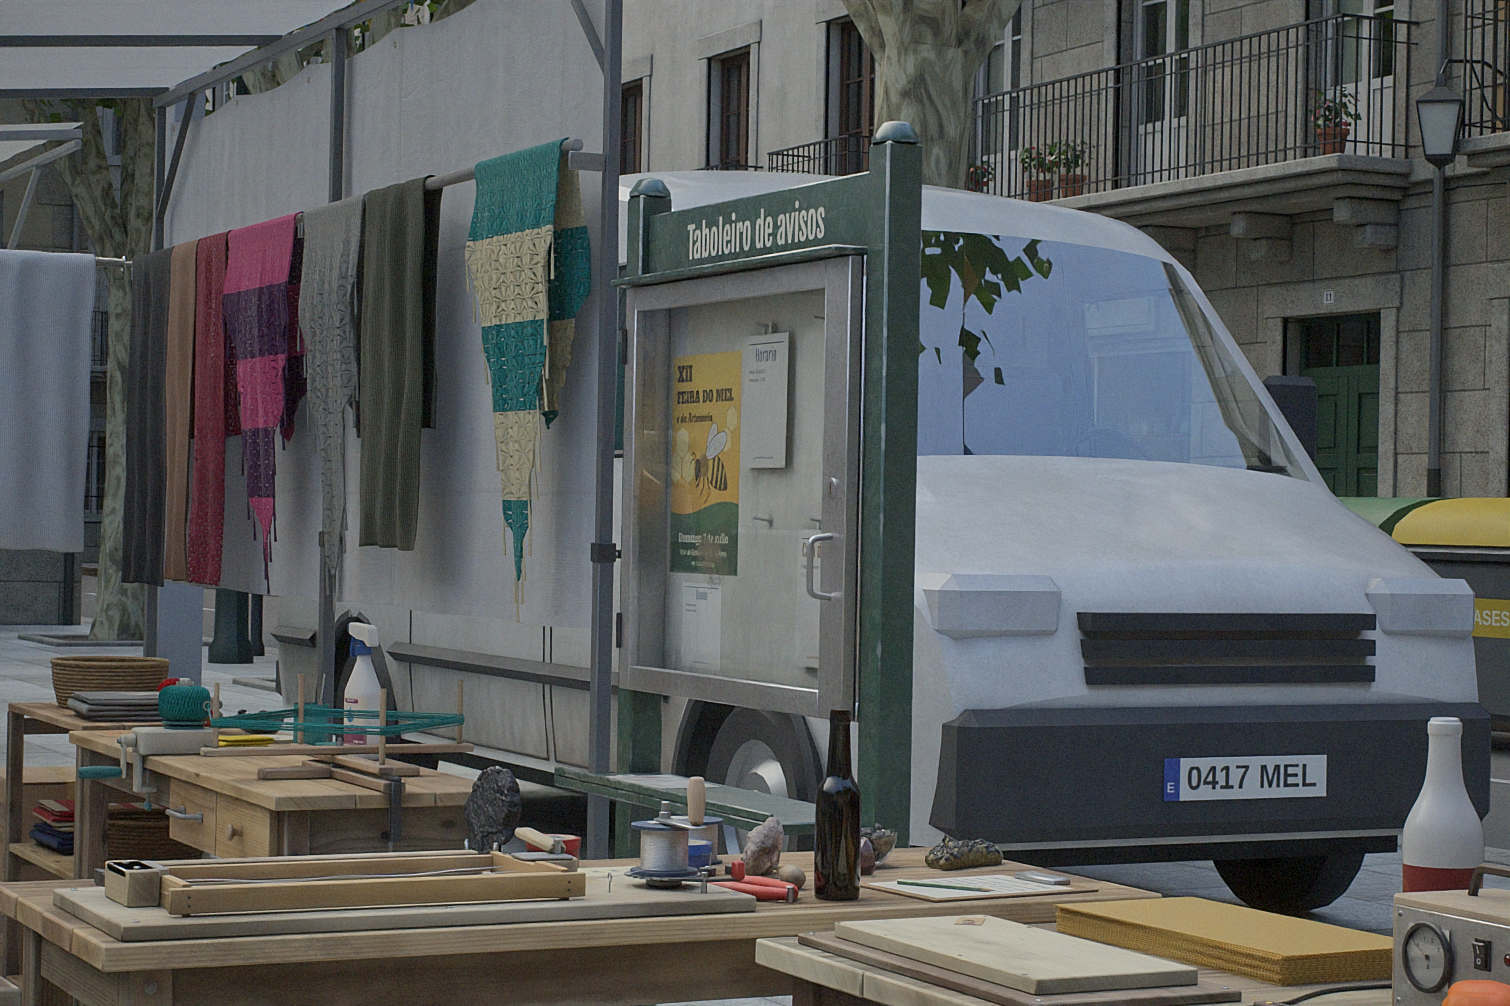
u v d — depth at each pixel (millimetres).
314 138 6787
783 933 3358
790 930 3363
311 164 6804
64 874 6538
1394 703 7955
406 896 3204
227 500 7372
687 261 4808
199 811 5460
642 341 4884
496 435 5459
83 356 7826
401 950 3151
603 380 5169
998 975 2914
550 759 9391
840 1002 3194
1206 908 3375
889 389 4177
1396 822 7913
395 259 5941
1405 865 2968
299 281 6693
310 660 11554
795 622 4504
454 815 5195
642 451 4901
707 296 4644
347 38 18904
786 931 3360
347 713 5562
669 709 8526
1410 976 2767
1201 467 8693
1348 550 8239
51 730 7105
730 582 4711
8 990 2965
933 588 7421
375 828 5129
